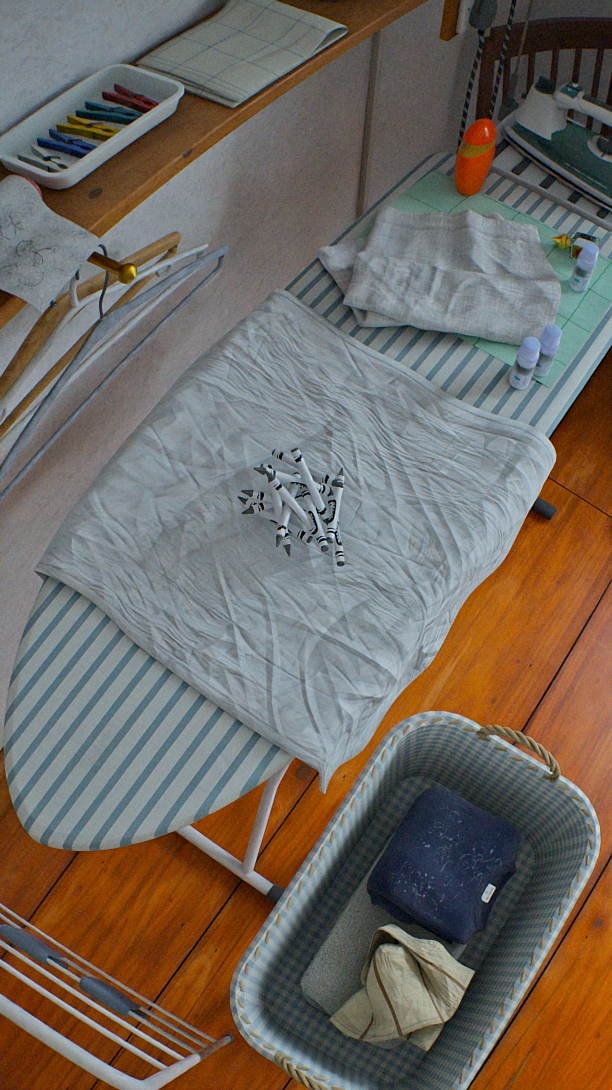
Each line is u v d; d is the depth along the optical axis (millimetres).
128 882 1702
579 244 1126
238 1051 1608
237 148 1125
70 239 712
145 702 925
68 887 1693
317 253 1128
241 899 1703
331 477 976
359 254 1080
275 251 1420
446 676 1866
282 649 947
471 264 1122
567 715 1850
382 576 979
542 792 1171
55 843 878
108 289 920
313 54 834
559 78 1752
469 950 1254
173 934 1674
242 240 1307
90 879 1700
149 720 919
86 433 1269
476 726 1158
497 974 1143
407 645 959
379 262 1079
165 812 889
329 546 988
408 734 1161
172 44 821
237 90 793
